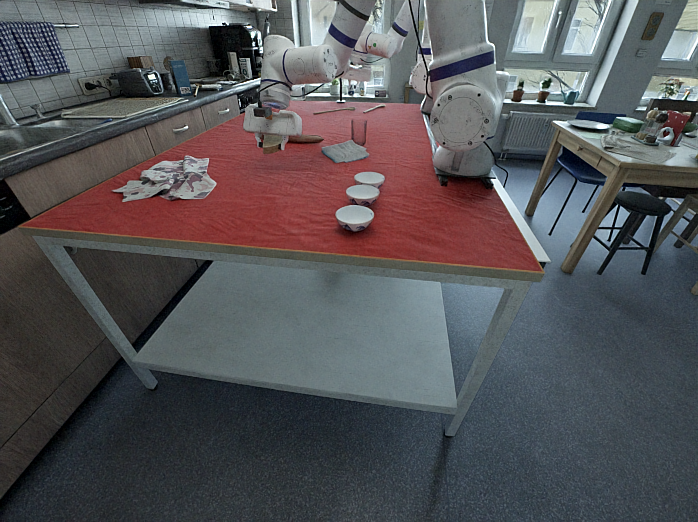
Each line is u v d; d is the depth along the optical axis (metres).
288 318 1.295
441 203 0.855
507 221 0.774
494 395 1.250
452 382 1.054
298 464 1.046
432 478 1.011
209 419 1.169
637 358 1.385
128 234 0.723
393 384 1.049
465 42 0.661
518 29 3.115
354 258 0.654
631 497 0.952
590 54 3.142
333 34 0.915
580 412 1.186
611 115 2.107
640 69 2.968
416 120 1.701
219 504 0.950
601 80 3.145
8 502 0.931
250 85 2.125
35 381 0.945
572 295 1.734
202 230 0.737
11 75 1.184
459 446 1.092
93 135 1.048
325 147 1.205
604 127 1.938
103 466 1.028
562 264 1.916
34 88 1.311
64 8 1.387
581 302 1.688
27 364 0.918
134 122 1.212
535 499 0.957
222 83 2.022
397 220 0.776
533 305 1.671
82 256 1.071
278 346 1.178
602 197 1.593
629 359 1.382
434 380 1.061
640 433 1.114
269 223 0.764
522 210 2.587
